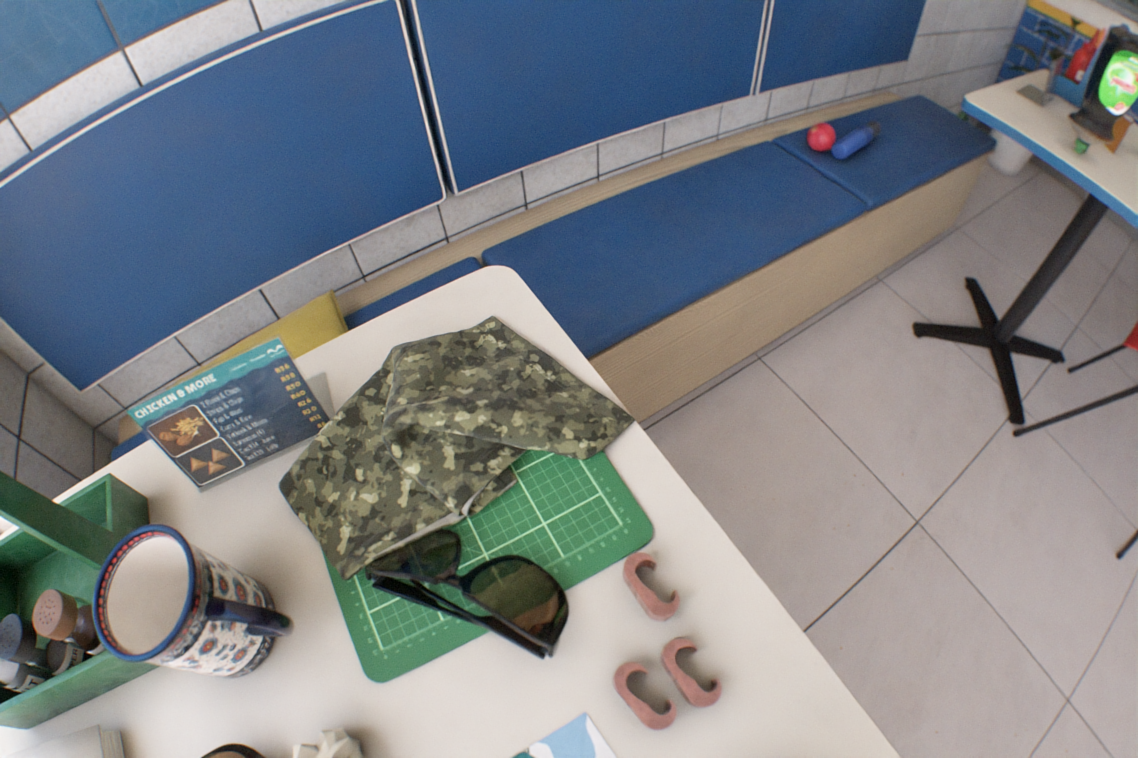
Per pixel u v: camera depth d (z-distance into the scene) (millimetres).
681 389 1239
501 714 315
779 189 1117
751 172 1157
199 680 317
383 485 402
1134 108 1500
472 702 320
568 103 965
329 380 478
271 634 310
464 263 994
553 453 425
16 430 605
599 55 917
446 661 336
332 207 845
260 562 375
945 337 1403
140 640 265
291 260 866
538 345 493
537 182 1141
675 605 337
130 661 227
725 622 346
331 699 317
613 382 1025
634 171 1253
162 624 300
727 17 992
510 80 862
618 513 394
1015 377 1288
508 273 550
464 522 393
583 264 980
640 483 411
